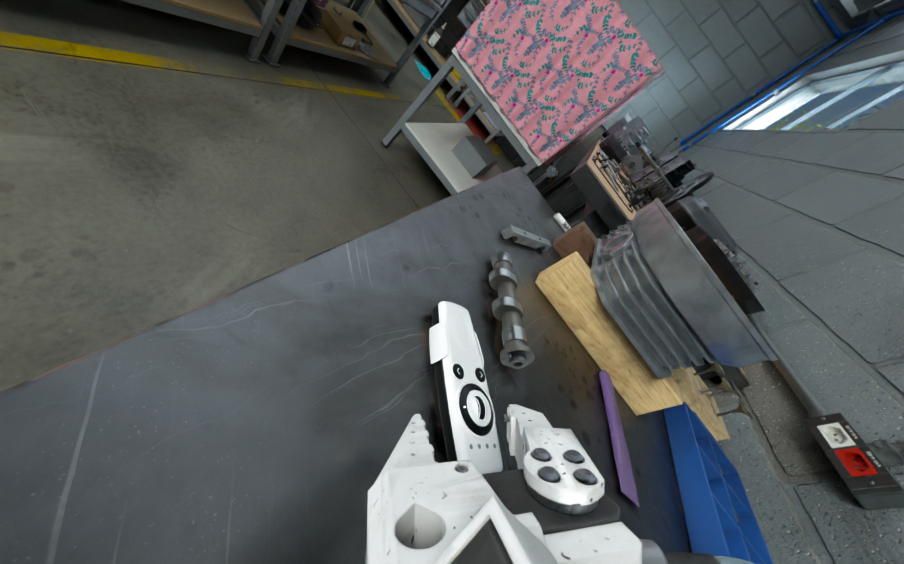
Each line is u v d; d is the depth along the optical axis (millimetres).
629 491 319
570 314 432
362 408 179
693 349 373
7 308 710
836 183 1159
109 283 851
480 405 211
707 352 364
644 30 3371
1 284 722
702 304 331
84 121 1007
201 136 1267
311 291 195
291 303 182
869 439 526
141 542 105
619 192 954
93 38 1166
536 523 80
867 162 1144
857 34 2690
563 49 1586
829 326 729
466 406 206
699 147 2954
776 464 581
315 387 168
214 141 1297
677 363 398
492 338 301
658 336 385
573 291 419
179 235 1029
